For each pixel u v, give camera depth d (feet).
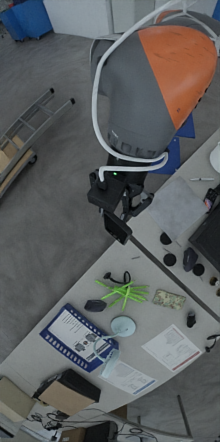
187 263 2.244
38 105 4.025
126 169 0.599
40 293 4.820
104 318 2.375
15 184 4.958
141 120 0.565
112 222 1.293
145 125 0.581
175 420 4.529
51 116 4.048
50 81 5.144
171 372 2.325
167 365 2.330
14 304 4.802
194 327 2.361
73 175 4.953
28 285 4.830
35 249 4.873
